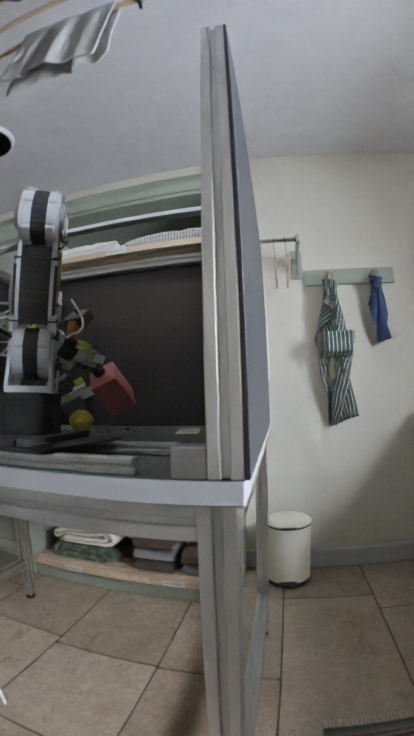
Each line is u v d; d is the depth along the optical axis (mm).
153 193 1752
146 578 1508
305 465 1887
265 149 2088
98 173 2242
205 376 359
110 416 1443
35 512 384
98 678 862
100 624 1219
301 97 1609
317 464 1875
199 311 1436
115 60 1304
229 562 339
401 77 1355
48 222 461
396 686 734
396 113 1640
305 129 1877
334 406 1824
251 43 1254
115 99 1575
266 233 2102
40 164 2035
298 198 2096
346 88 1506
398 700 665
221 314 374
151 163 2195
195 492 345
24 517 385
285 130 1896
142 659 1004
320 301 1989
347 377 1799
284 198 2112
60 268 608
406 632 1025
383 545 1728
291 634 1156
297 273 2000
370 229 1987
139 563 1604
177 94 1587
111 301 1512
